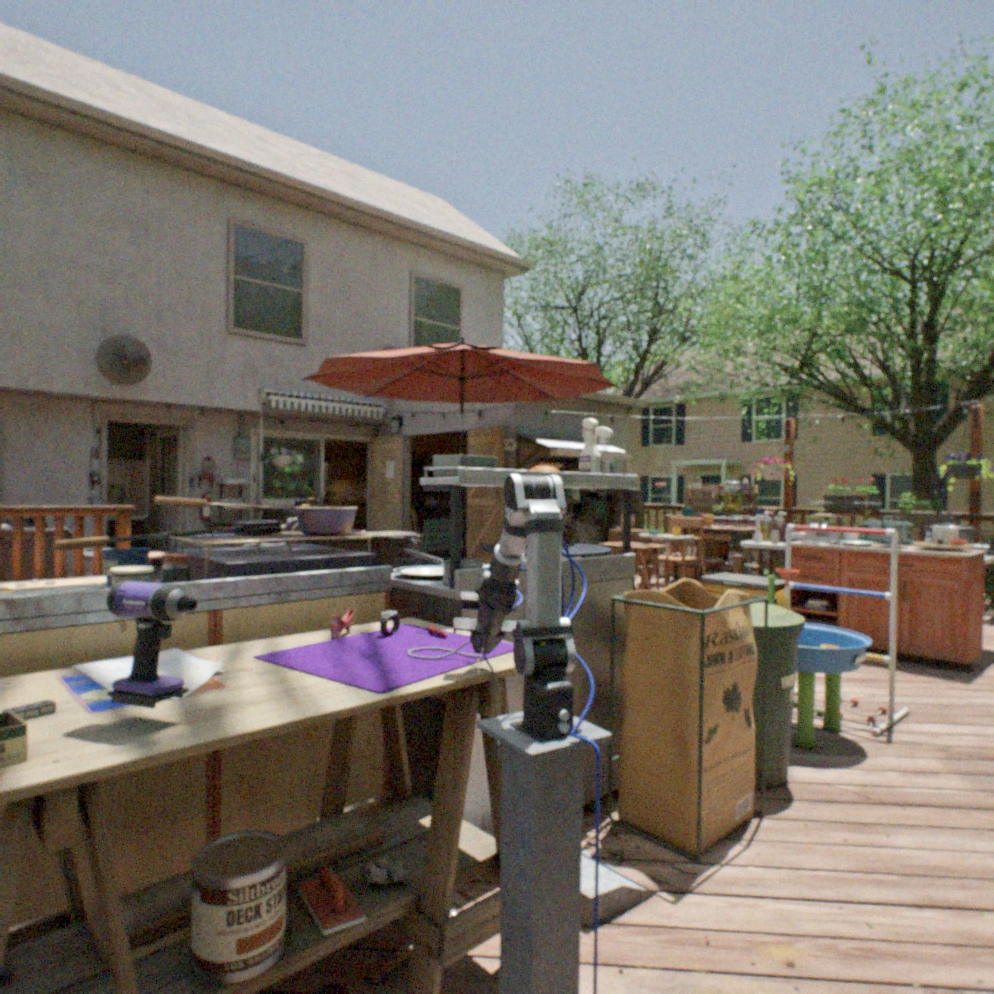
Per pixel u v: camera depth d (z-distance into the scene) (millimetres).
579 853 1101
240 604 1779
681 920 1803
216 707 1178
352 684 1313
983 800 2544
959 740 3168
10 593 1649
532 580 1101
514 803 1101
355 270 10185
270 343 9276
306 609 1911
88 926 1307
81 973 1194
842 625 4904
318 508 2069
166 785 1658
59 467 7947
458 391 8230
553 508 1125
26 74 7412
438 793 1467
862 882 1992
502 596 1293
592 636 2371
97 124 7511
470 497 9127
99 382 7846
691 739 2118
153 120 8318
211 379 8732
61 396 7939
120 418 8372
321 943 1292
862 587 4812
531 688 1092
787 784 2660
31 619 1460
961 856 2144
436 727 2007
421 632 1787
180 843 1683
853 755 2966
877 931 1769
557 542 1108
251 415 9543
